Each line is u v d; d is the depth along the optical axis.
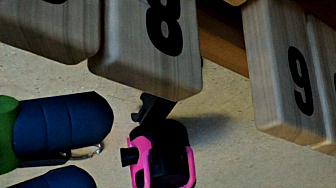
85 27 0.093
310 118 0.152
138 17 0.105
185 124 0.298
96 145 0.296
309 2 0.196
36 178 0.121
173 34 0.112
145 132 0.283
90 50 0.094
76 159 0.311
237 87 0.267
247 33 0.155
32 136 0.114
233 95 0.275
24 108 0.115
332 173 0.440
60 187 0.119
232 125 0.311
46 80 0.230
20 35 0.086
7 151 0.112
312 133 0.151
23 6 0.084
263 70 0.147
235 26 0.170
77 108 0.120
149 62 0.103
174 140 0.282
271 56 0.147
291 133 0.148
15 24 0.083
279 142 0.351
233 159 0.366
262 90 0.146
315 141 0.157
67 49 0.092
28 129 0.113
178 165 0.274
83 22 0.093
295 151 0.373
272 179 0.427
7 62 0.213
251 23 0.155
